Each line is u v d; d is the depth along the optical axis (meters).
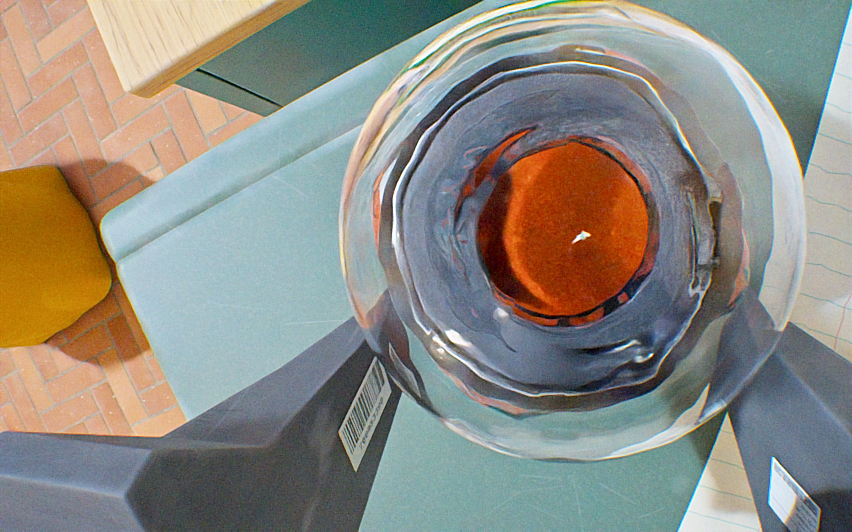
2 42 1.217
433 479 0.171
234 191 0.174
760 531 0.158
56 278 1.065
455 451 0.170
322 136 0.168
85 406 1.253
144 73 0.322
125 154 1.191
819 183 0.148
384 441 0.116
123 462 0.058
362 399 0.105
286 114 0.170
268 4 0.311
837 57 0.145
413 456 0.172
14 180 1.075
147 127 1.178
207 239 0.175
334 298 0.171
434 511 0.172
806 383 0.077
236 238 0.174
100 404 1.247
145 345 1.217
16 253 0.968
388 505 0.174
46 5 1.192
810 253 0.150
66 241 1.103
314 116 0.168
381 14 0.420
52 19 1.193
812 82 0.147
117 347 1.229
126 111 1.181
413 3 0.427
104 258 1.199
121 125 1.186
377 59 0.165
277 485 0.081
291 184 0.170
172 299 0.179
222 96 0.430
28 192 1.072
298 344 0.174
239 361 0.177
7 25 1.212
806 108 0.148
